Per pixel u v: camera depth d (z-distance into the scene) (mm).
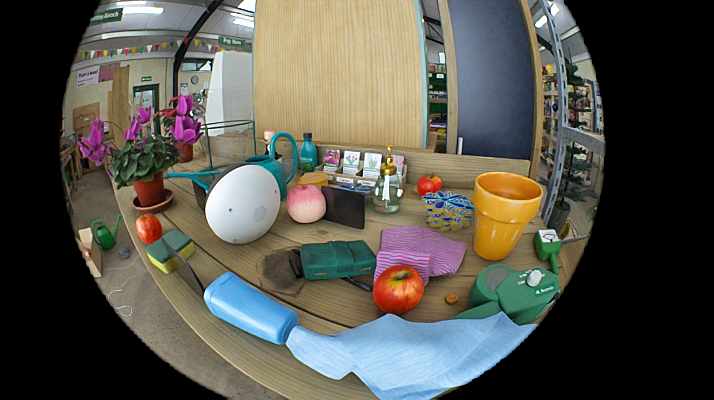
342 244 323
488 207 257
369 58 888
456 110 828
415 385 88
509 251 248
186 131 445
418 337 114
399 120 884
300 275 294
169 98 5569
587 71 1995
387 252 282
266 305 184
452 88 818
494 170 526
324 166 740
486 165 537
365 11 844
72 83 1800
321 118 1050
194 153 1163
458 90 843
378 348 107
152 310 613
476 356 76
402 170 640
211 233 398
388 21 811
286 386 101
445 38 780
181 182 683
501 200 236
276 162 580
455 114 834
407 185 655
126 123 2033
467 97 829
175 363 303
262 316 168
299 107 1095
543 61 5149
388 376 92
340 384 109
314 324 205
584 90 1272
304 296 256
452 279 254
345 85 963
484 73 765
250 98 1780
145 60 4436
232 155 1039
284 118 1151
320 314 223
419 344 103
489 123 798
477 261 276
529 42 584
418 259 249
